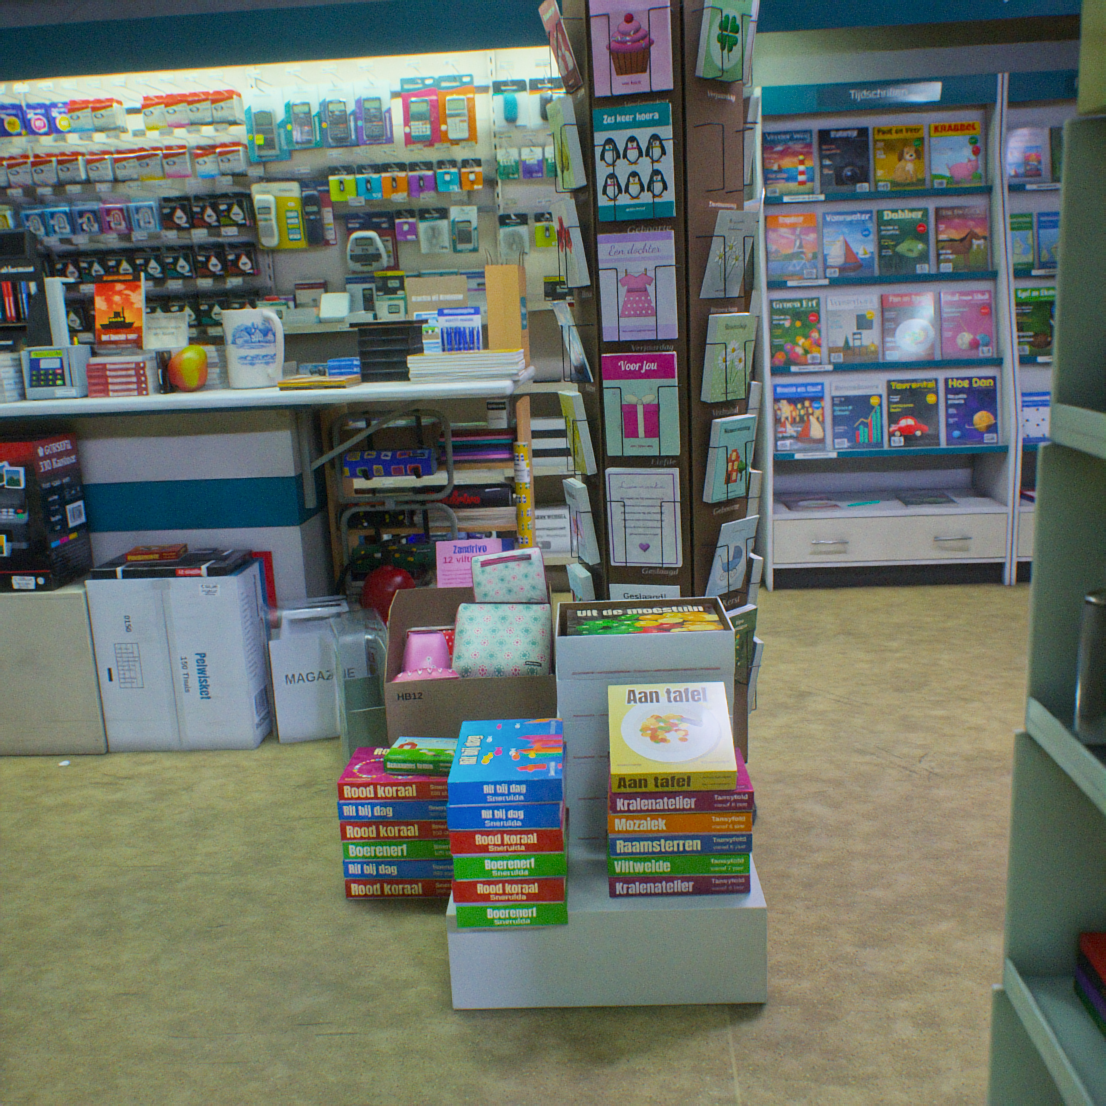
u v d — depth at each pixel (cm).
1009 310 445.8
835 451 449.9
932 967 200.5
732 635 203.6
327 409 349.5
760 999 192.4
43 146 483.7
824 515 453.1
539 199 446.7
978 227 457.1
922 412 453.0
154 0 474.0
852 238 461.4
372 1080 177.7
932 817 257.6
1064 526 109.4
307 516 335.9
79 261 471.2
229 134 458.3
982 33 455.4
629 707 198.3
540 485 502.1
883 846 245.2
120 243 490.7
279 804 280.5
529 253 463.8
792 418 457.0
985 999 190.8
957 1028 183.6
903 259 459.3
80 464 328.2
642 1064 178.6
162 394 303.0
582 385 245.4
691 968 191.5
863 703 331.1
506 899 184.4
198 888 240.6
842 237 461.7
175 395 297.0
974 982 195.6
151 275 470.0
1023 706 322.9
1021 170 458.9
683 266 221.5
